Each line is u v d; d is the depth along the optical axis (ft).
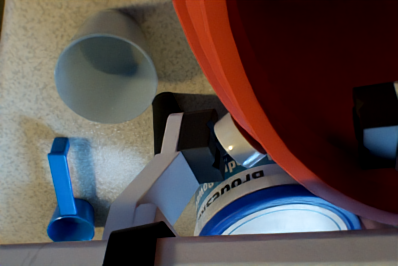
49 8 0.825
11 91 0.930
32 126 0.996
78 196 1.160
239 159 0.346
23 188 1.118
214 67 0.277
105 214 1.219
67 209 1.077
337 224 0.831
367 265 0.211
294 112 0.331
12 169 1.072
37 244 0.301
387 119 0.303
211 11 0.205
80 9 0.833
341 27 0.665
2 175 1.081
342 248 0.223
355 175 0.352
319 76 0.505
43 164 1.073
